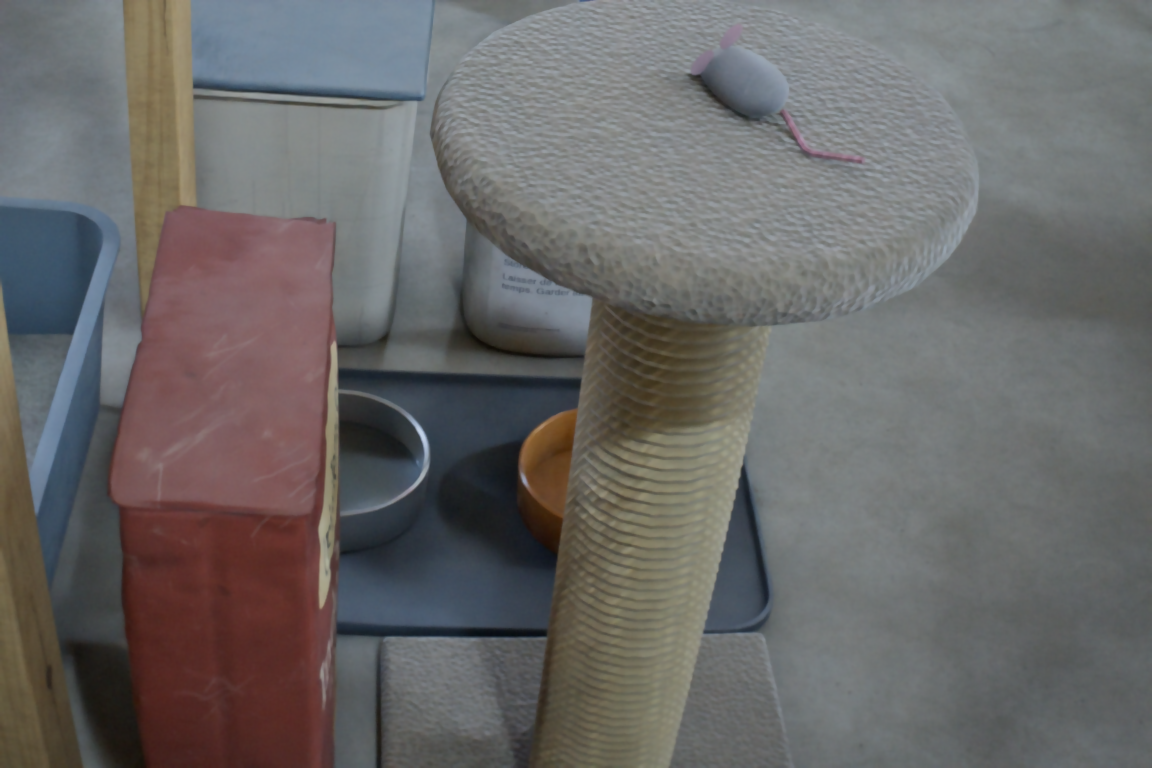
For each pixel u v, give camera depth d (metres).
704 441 0.771
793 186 0.678
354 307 1.374
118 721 1.021
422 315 1.448
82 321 1.145
